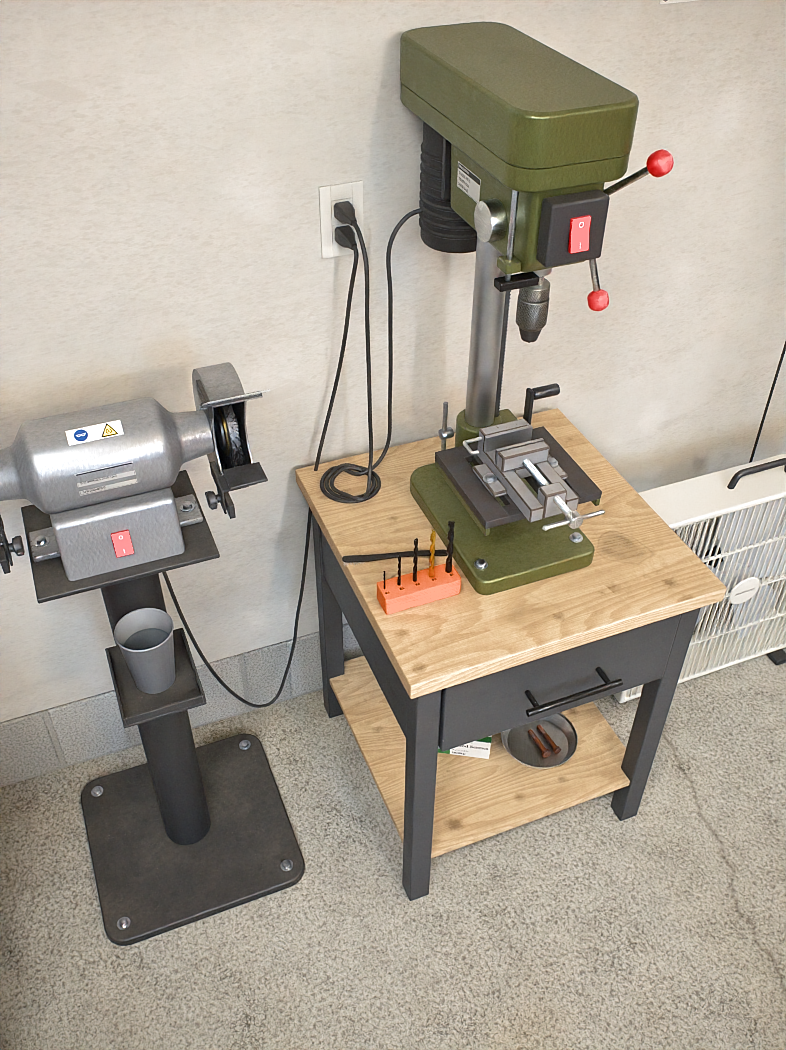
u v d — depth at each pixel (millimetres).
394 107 1417
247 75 1312
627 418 2020
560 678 1524
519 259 1220
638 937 1768
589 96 1116
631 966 1727
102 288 1420
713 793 1999
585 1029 1646
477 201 1288
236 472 1302
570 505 1417
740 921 1792
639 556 1569
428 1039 1632
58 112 1252
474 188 1287
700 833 1929
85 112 1264
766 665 2262
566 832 1929
